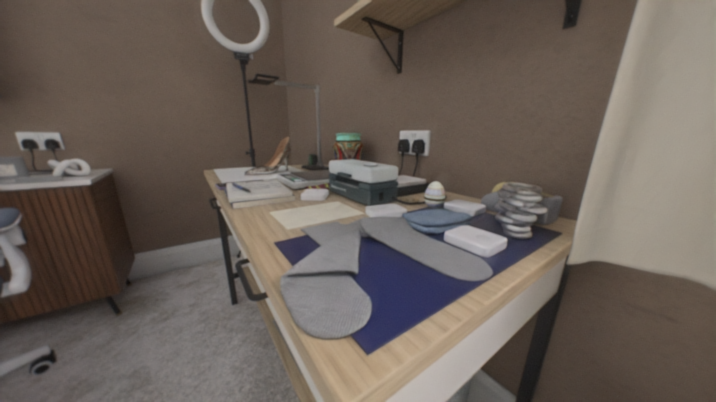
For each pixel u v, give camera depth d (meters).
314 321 0.224
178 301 1.372
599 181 0.400
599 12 0.472
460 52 0.711
